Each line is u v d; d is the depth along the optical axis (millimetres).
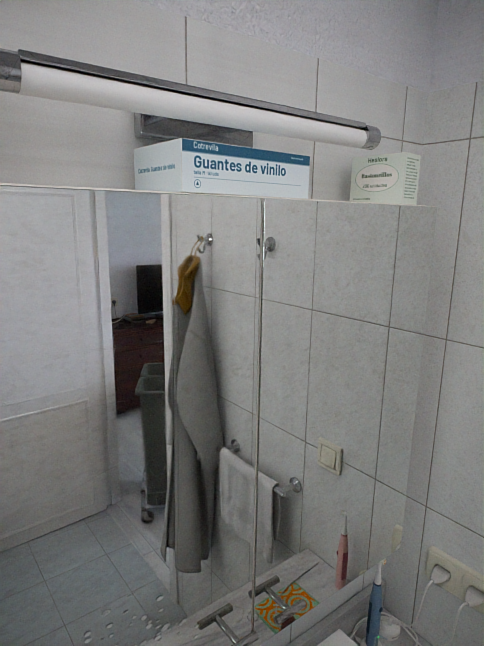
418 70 905
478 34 853
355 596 1131
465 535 993
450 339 965
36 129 519
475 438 948
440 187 940
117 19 549
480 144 868
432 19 902
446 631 1061
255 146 704
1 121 497
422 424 1043
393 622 1114
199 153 499
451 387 976
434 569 1037
